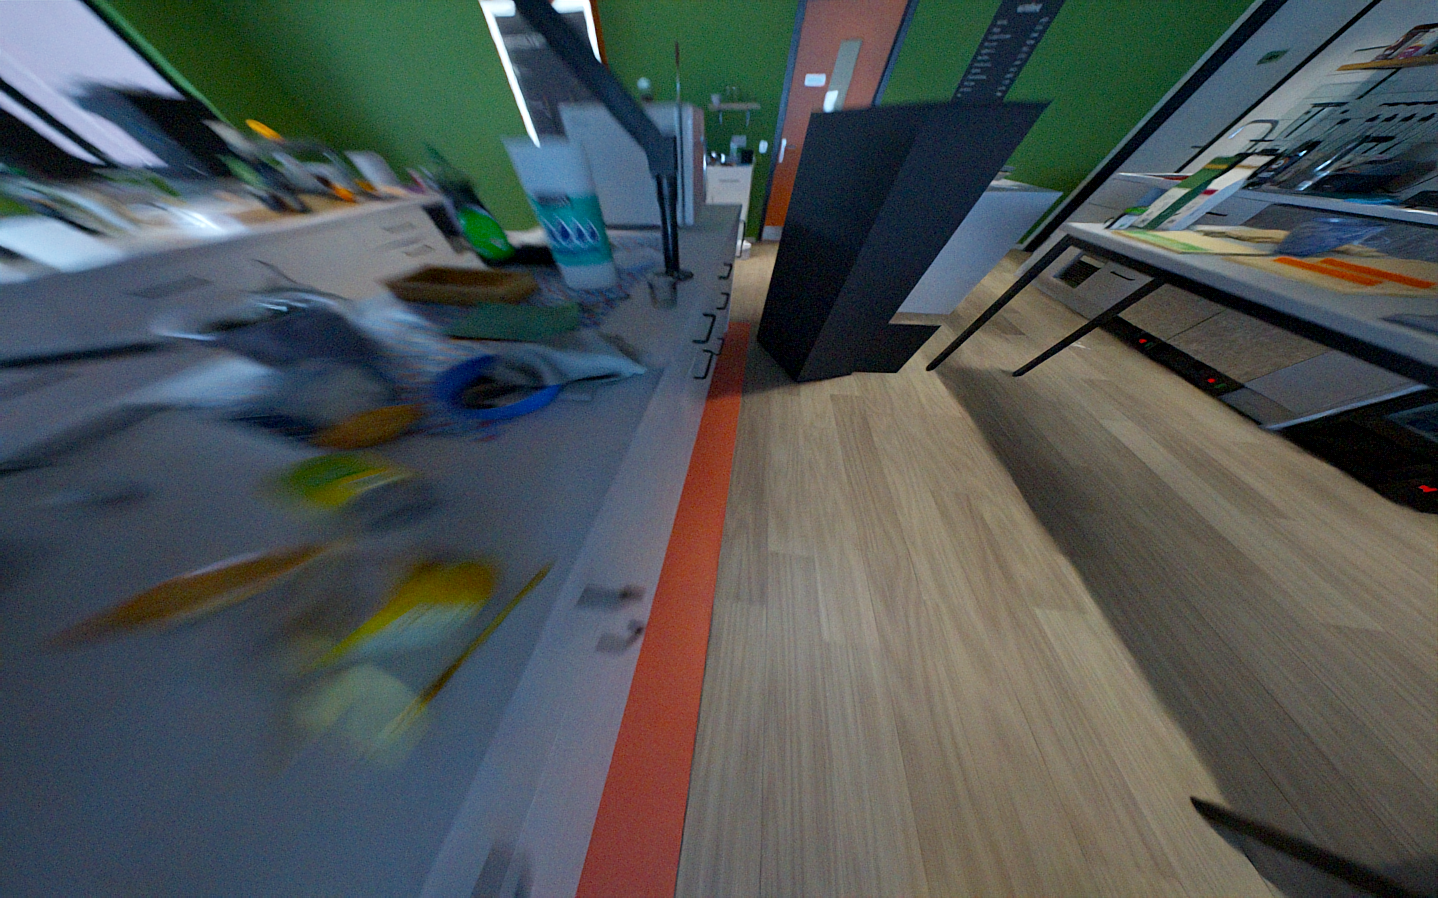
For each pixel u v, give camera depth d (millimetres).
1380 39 1666
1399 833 641
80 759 181
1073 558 1055
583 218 580
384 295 699
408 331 567
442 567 202
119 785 173
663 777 707
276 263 1270
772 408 1639
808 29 2554
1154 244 917
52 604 241
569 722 334
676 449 780
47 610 238
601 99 494
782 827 655
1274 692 802
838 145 1042
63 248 1029
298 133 3444
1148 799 677
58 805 168
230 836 160
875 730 759
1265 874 608
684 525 1158
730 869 618
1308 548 1072
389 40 2876
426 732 187
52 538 281
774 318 1809
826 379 1824
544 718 267
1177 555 1059
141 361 1019
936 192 949
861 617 934
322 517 233
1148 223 1046
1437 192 1244
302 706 127
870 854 629
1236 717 769
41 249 1022
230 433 378
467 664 211
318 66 3104
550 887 371
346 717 193
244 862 154
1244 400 1581
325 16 2795
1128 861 620
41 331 865
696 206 1100
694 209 1077
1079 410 1603
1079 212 2527
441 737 186
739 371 1893
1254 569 1023
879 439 1468
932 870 615
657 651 878
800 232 1362
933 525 1148
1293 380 1429
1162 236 969
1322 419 1383
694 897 596
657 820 663
